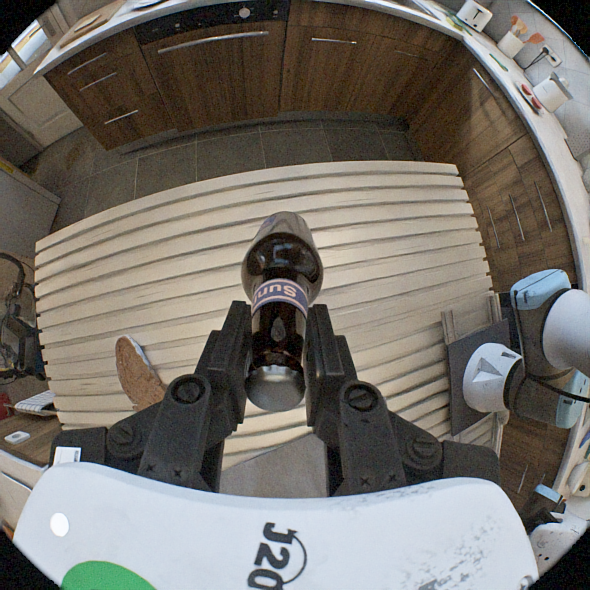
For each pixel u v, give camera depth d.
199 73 0.760
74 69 0.402
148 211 0.350
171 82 0.758
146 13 0.339
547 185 0.515
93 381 0.304
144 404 0.300
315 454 0.331
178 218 0.351
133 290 0.338
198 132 1.239
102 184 1.156
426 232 0.386
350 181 0.377
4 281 0.993
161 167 1.206
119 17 0.327
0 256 0.580
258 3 0.452
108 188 1.159
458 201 0.416
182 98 0.883
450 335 0.353
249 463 0.311
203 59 0.686
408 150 1.389
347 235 0.368
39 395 0.608
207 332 0.334
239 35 0.570
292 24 0.579
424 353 0.366
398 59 0.767
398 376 0.367
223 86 0.882
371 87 0.990
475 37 0.513
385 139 1.376
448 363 0.346
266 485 0.314
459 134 0.880
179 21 0.448
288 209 0.362
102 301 0.319
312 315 0.089
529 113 0.459
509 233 0.774
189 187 0.349
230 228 0.362
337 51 0.743
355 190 0.390
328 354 0.069
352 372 0.073
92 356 0.319
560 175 0.440
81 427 0.292
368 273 0.366
